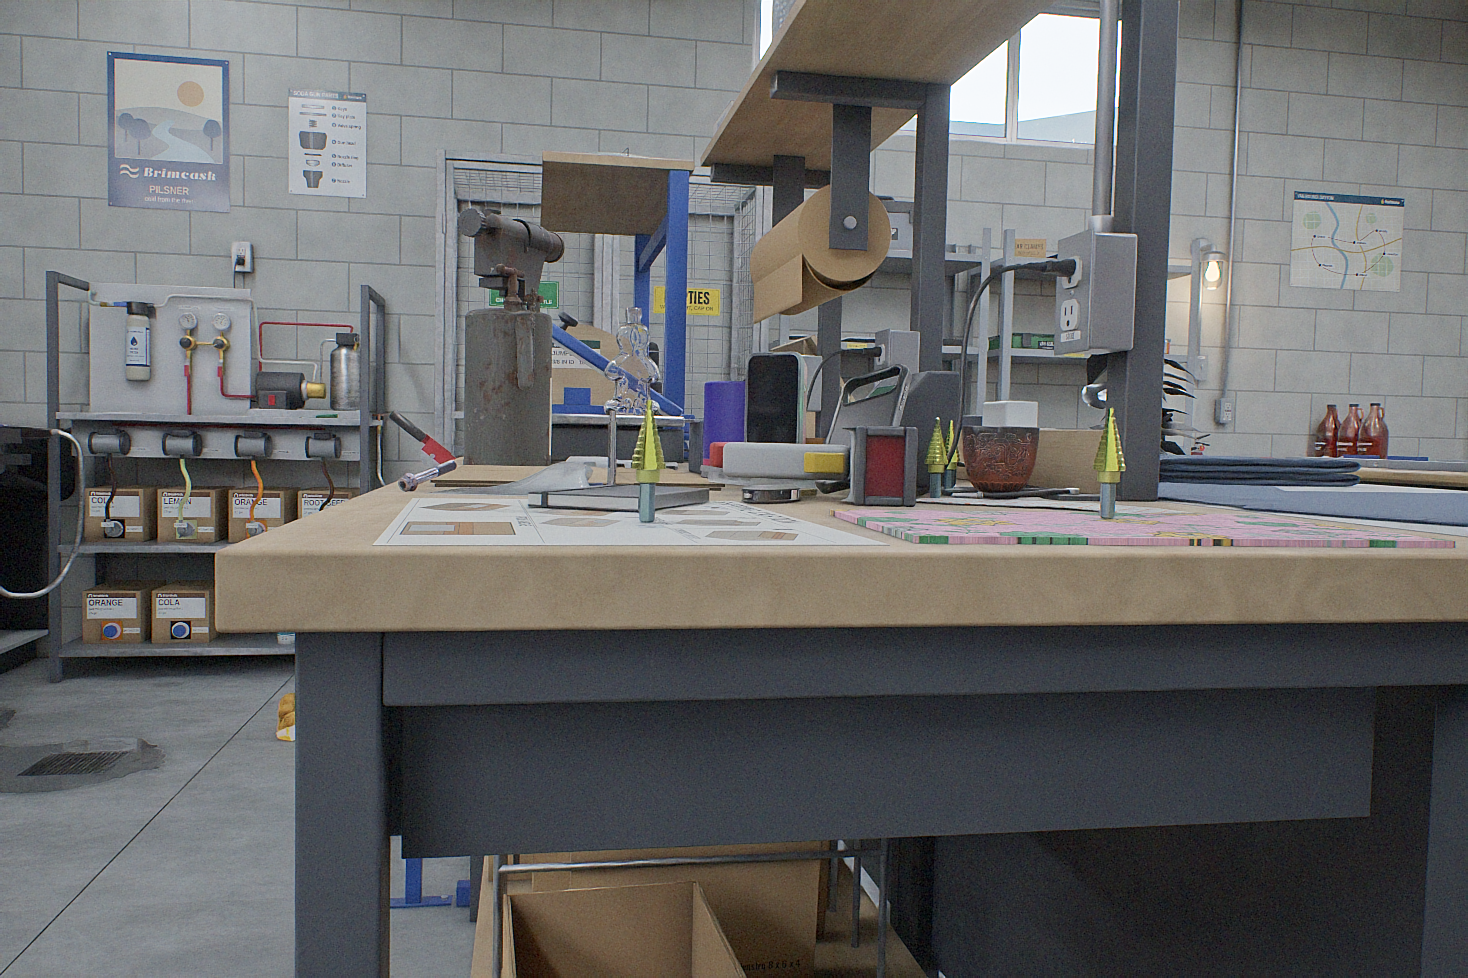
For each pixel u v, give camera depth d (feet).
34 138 14.219
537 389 4.997
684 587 1.753
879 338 5.507
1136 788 2.131
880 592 1.811
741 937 5.231
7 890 7.381
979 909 5.374
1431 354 18.015
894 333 5.367
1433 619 2.000
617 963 4.772
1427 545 2.110
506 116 15.237
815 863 5.228
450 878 7.743
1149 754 2.132
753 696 1.852
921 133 5.420
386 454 15.210
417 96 15.017
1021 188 16.614
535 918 4.680
